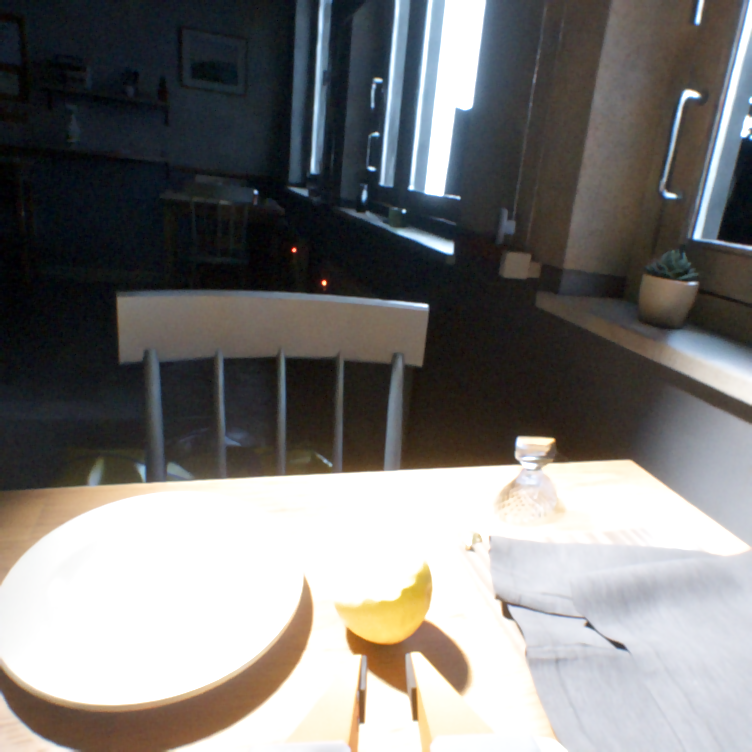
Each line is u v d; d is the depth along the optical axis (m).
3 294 3.953
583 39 0.970
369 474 0.551
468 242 1.372
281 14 4.491
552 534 0.491
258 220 3.649
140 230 4.645
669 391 0.787
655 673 0.333
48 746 0.270
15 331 3.254
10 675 0.282
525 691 0.332
